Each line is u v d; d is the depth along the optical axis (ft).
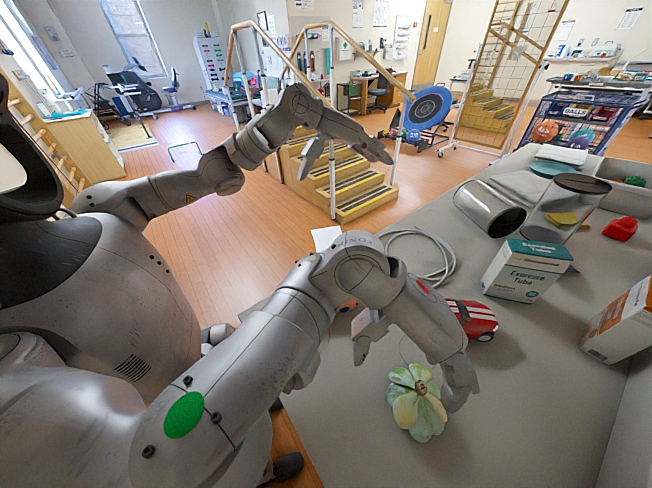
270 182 9.459
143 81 20.194
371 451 1.015
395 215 7.238
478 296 1.600
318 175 7.444
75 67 17.967
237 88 19.653
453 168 9.690
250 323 0.537
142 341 0.895
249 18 20.068
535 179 2.631
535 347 1.322
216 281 5.476
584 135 7.433
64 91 14.975
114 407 0.448
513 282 1.451
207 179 1.327
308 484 2.859
